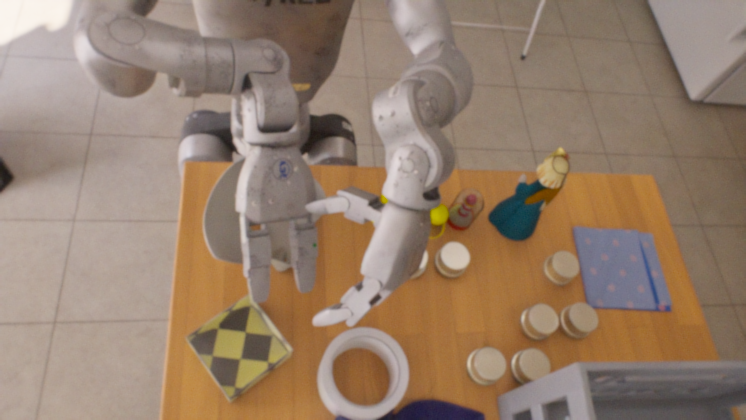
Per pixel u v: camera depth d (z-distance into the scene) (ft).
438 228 2.540
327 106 6.293
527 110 6.841
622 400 2.290
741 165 7.088
